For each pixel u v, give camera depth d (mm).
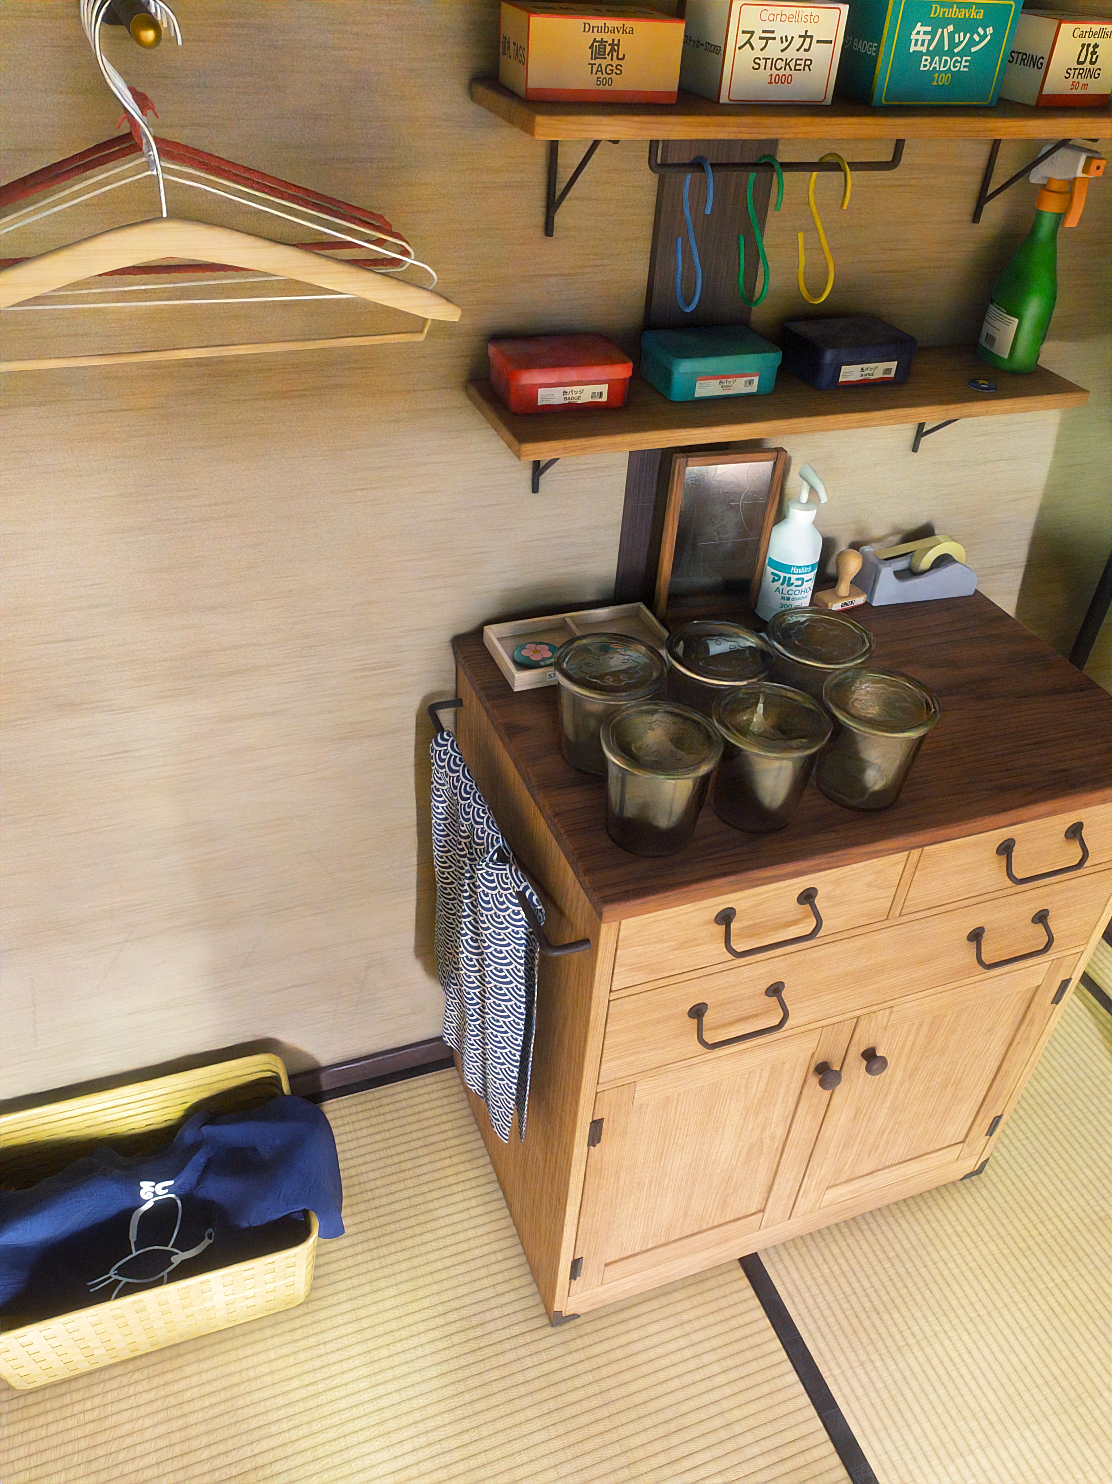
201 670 1246
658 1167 1342
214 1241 1466
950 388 1227
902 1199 1655
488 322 1132
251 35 921
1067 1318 1532
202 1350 1429
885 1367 1466
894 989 1284
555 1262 1400
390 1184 1622
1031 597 1668
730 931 1079
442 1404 1397
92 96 907
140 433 1074
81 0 831
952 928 1251
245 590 1209
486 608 1333
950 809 1130
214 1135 1530
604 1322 1488
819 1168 1489
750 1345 1477
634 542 1347
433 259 1077
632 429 1081
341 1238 1555
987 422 1441
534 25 889
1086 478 1564
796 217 1184
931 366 1280
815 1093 1363
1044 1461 1390
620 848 1055
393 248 1058
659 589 1332
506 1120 1297
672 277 1168
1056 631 1735
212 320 1038
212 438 1101
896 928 1210
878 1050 1366
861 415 1156
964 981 1332
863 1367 1464
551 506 1283
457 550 1273
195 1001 1541
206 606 1203
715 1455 1371
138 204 962
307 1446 1351
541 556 1318
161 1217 1492
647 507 1324
